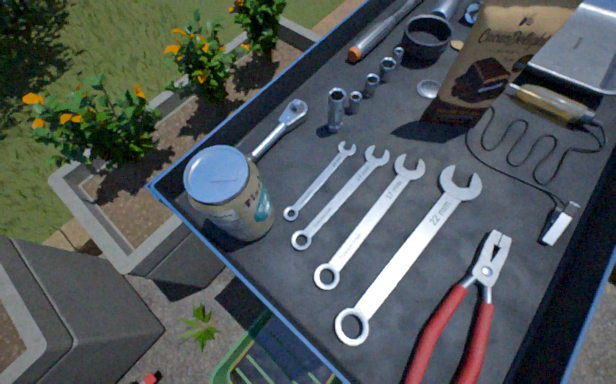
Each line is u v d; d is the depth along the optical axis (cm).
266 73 95.2
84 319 70.8
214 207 21.3
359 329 27.1
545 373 22.2
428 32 43.3
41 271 73.4
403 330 26.9
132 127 65.3
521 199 32.0
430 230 30.3
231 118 33.8
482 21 23.7
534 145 34.7
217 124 86.5
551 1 21.8
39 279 70.4
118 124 60.9
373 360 25.9
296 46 100.5
